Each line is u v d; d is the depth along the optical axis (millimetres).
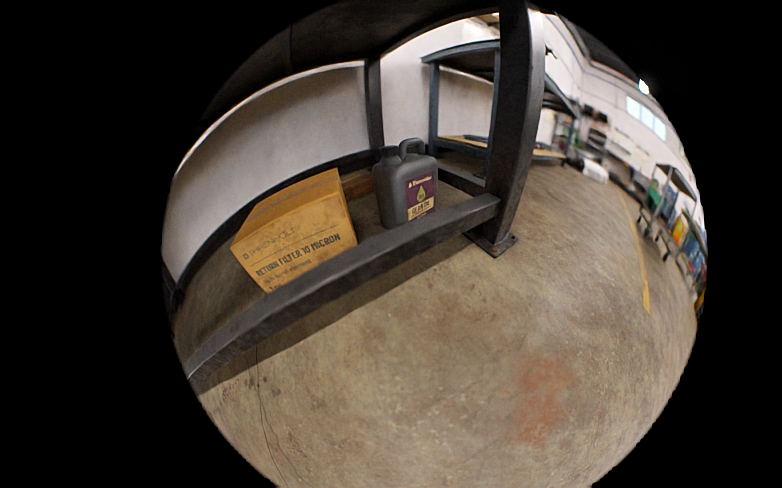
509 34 93
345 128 825
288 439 112
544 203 784
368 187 771
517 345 314
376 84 602
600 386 195
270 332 184
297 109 516
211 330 192
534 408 212
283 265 330
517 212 685
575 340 300
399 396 247
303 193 332
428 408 233
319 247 368
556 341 308
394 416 218
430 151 1229
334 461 117
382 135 874
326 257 398
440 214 344
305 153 757
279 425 129
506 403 231
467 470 134
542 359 284
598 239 599
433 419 218
